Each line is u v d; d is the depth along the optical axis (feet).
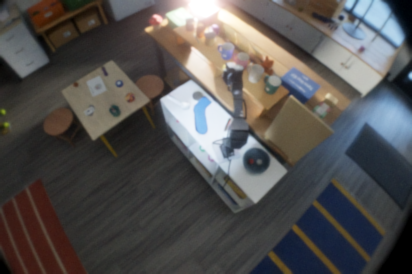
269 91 4.152
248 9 10.041
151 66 8.715
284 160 4.173
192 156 6.464
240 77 3.399
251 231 5.769
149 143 7.053
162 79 7.781
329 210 5.972
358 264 5.178
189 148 5.573
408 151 6.852
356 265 5.171
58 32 8.933
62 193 6.234
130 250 5.528
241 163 4.243
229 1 10.913
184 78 6.977
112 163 6.718
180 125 5.893
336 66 8.146
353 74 7.714
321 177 6.480
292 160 4.039
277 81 4.134
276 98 4.207
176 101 4.877
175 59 5.508
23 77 8.563
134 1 9.853
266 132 4.247
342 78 8.391
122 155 6.849
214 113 4.809
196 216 5.970
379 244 5.397
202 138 4.508
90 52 9.181
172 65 8.739
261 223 5.867
